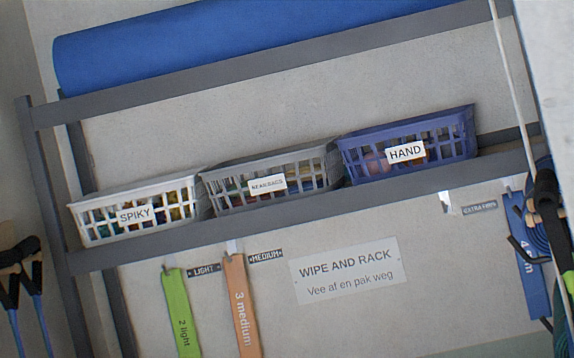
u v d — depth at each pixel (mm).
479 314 3791
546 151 3385
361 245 3822
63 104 3520
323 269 3835
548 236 2078
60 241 3528
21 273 3298
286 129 3840
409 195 3425
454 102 3786
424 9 3448
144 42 3501
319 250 3837
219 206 3513
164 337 3892
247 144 3853
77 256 3524
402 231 3810
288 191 3540
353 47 3433
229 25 3474
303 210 3456
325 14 3449
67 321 3677
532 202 2270
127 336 3838
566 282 2125
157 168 3884
